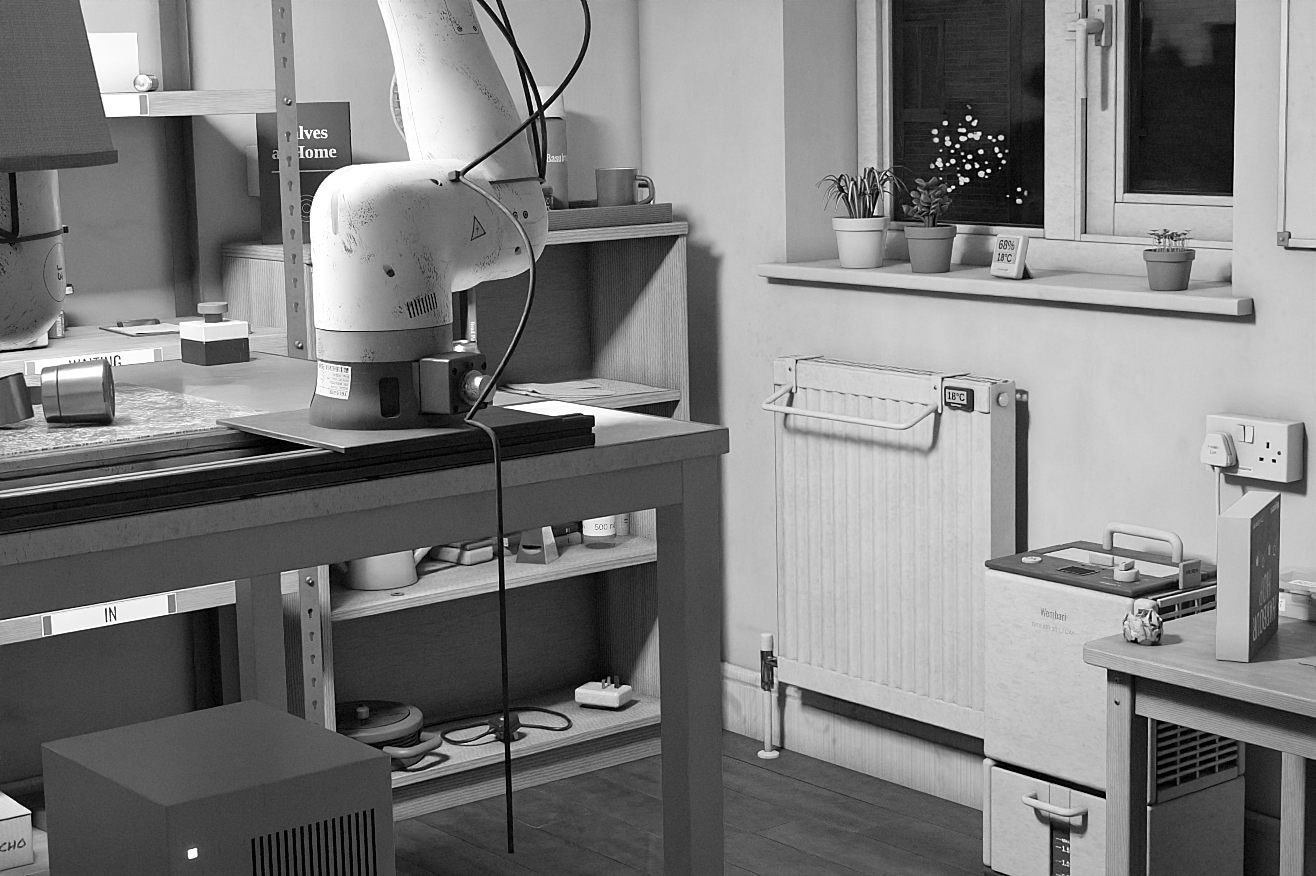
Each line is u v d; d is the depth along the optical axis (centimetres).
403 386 223.5
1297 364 339.0
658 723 435.0
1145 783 311.6
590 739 422.8
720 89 433.1
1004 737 355.2
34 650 384.7
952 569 386.6
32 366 336.9
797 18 419.6
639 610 445.0
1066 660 343.3
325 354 225.4
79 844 260.6
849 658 408.5
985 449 377.6
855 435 401.5
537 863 377.2
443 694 434.9
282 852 251.2
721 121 433.9
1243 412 347.6
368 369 223.1
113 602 349.2
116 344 353.3
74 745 264.8
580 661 454.7
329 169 388.6
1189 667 297.0
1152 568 346.9
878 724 417.1
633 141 452.1
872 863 373.5
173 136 388.2
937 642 391.2
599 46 444.5
